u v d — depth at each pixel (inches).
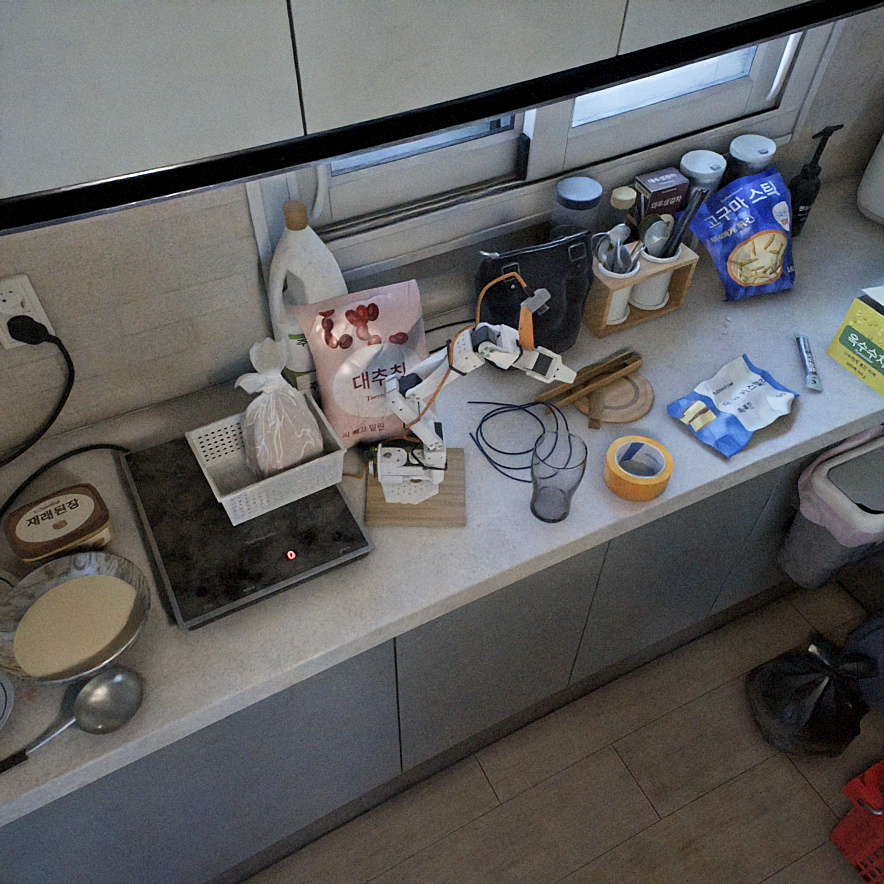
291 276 53.09
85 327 52.92
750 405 59.68
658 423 58.96
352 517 51.12
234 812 58.07
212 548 49.56
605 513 53.60
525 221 63.92
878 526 58.41
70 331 52.65
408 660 54.82
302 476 50.37
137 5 29.97
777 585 85.05
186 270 53.31
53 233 47.92
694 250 70.43
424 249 61.11
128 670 44.96
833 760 77.90
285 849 70.51
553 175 64.08
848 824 69.48
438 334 65.22
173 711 44.77
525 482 55.24
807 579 67.01
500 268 56.28
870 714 80.82
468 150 60.39
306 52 33.68
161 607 48.85
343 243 57.55
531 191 62.46
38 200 34.45
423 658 55.73
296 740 55.01
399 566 50.74
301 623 48.14
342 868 71.26
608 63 43.05
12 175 31.90
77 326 52.62
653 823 73.87
